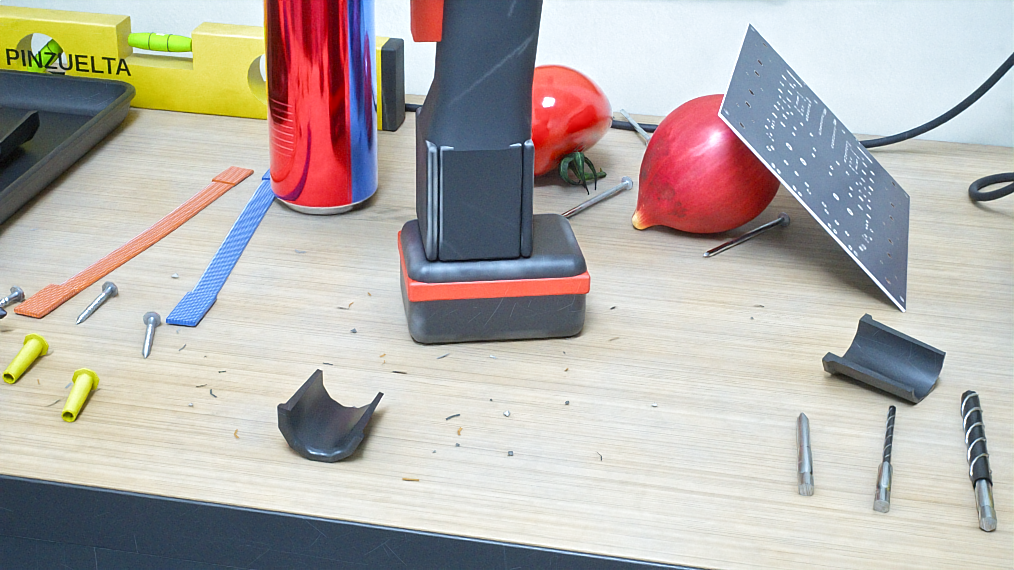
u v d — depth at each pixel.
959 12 1.026
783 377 0.787
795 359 0.803
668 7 1.062
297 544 0.687
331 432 0.728
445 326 0.802
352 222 0.934
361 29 0.902
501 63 0.762
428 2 0.758
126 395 0.762
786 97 0.919
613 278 0.877
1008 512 0.690
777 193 0.980
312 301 0.848
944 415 0.759
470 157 0.771
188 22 1.132
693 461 0.721
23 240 0.906
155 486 0.697
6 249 0.896
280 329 0.821
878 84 1.054
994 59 1.034
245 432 0.736
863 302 0.857
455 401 0.762
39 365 0.785
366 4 0.900
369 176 0.941
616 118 1.084
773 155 0.845
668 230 0.932
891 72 1.050
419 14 0.760
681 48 1.071
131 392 0.765
